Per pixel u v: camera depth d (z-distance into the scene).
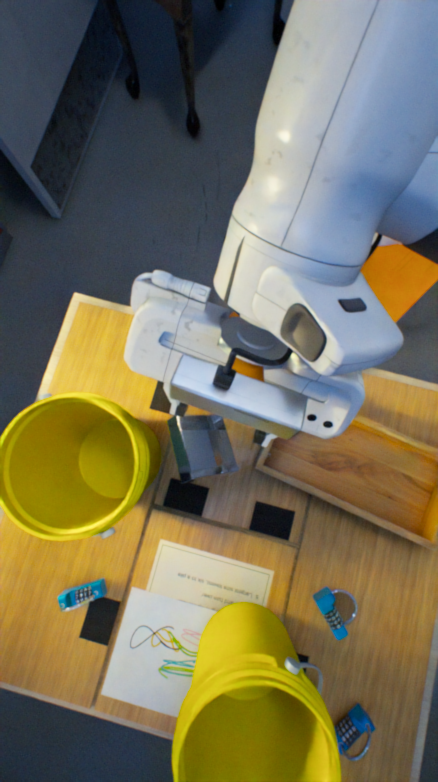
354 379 0.240
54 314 1.427
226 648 0.419
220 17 1.665
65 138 1.384
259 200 0.173
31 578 0.550
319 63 0.131
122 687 0.525
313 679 0.526
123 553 0.556
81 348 0.610
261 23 1.658
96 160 1.542
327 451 0.569
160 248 1.472
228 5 1.676
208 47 1.637
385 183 0.153
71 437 0.532
